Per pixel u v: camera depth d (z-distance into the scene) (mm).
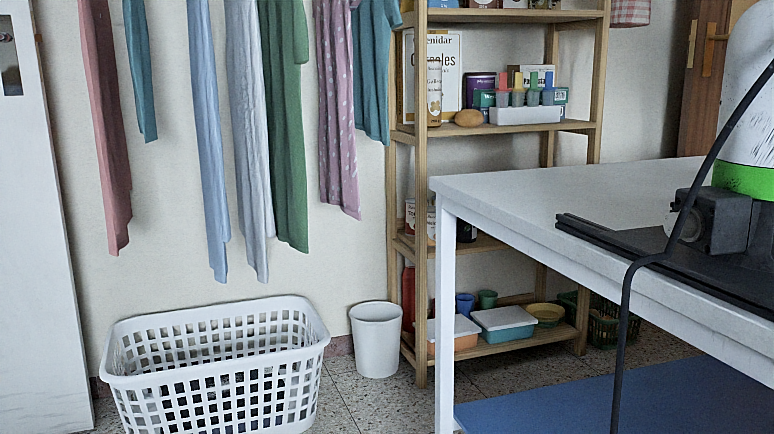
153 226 1758
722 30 2094
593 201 969
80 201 1677
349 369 1961
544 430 1238
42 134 1443
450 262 1214
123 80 1645
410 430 1631
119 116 1540
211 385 1671
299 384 1562
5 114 1410
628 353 2040
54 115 1608
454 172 2051
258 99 1213
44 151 1453
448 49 1831
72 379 1597
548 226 826
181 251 1802
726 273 560
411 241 1854
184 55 1682
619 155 2271
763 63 544
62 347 1570
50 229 1496
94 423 1661
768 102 545
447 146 2020
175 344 1764
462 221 1803
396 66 1897
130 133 1681
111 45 1506
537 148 2141
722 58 2123
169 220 1770
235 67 1404
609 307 2232
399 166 1978
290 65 1273
